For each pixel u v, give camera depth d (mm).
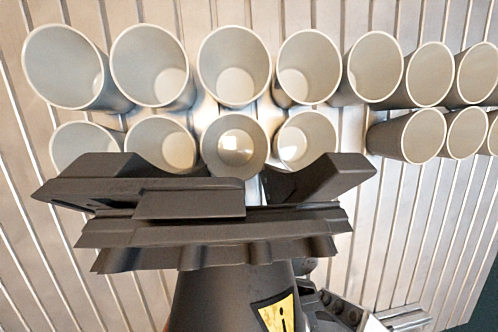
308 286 98
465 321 338
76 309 209
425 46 132
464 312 328
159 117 119
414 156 170
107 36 151
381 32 123
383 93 142
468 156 161
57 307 205
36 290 196
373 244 245
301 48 136
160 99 159
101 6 144
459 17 182
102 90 111
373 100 134
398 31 178
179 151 173
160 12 148
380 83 150
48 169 166
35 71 106
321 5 163
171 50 127
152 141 150
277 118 184
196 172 98
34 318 205
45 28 98
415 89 168
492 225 274
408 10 174
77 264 199
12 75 144
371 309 282
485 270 303
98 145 151
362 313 94
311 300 93
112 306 215
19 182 166
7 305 196
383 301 281
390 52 134
